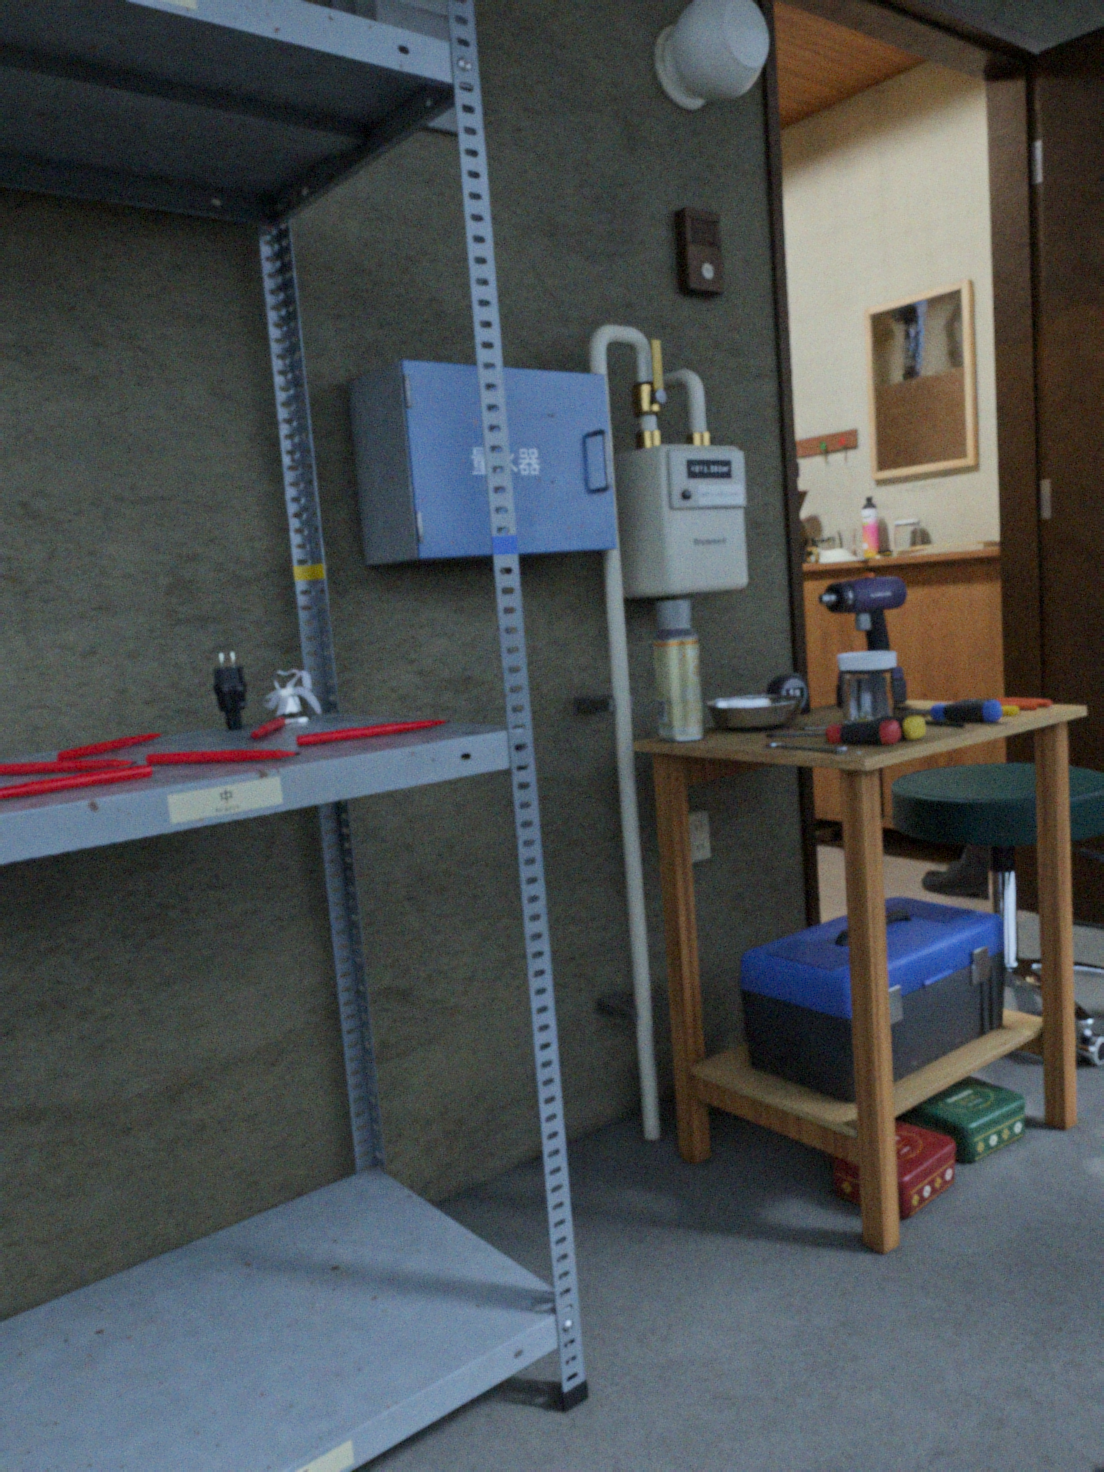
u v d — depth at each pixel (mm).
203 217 1466
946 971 1728
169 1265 1435
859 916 1491
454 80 1119
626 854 1851
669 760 1735
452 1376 1192
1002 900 2221
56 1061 1402
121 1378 1226
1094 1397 1248
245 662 1529
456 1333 1258
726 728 1827
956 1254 1525
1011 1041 1791
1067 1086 1824
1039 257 2720
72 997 1410
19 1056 1375
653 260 1948
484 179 1145
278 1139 1591
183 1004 1498
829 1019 1622
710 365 2044
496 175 1742
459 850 1757
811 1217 1640
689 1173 1789
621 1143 1902
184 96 1157
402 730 1245
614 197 1888
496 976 1812
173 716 1472
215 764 1105
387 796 1674
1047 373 2700
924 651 3451
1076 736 2769
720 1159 1824
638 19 1902
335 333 1588
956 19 2437
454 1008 1765
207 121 1203
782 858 2229
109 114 1211
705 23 1829
